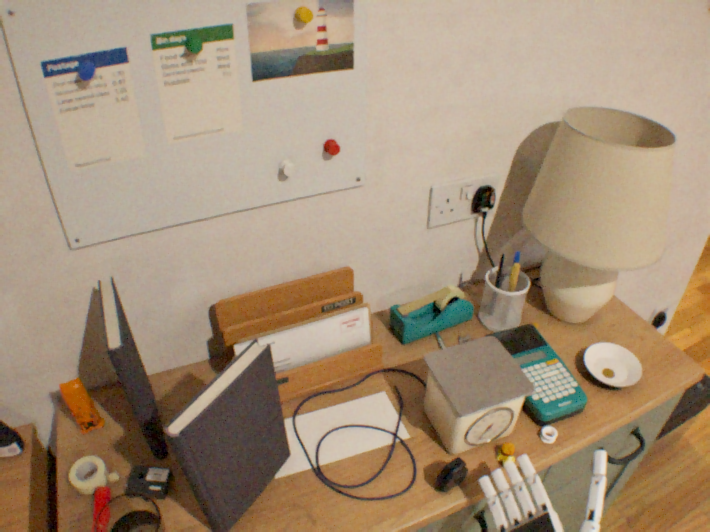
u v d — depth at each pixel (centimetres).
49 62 54.5
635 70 94.7
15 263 66.4
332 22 66.2
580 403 76.7
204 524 64.1
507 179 96.3
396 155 83.3
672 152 72.8
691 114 110.0
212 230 77.2
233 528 63.9
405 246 95.0
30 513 65.9
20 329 72.0
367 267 94.0
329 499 67.9
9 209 62.3
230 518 62.9
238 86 66.0
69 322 75.1
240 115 68.4
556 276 91.8
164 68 60.8
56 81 56.0
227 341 80.7
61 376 79.6
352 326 82.9
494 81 82.9
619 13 85.3
